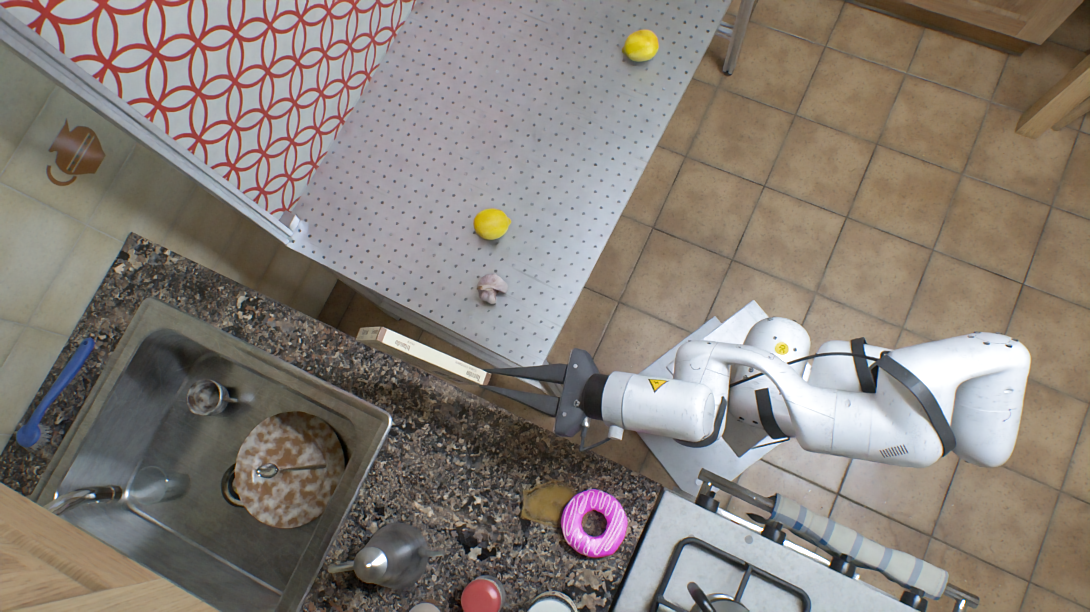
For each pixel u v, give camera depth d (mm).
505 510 1225
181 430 1500
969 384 917
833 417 921
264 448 1461
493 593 1140
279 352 1334
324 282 2245
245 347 1339
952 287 2098
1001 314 2066
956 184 2163
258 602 1332
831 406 927
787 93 2288
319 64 1394
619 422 972
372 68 1566
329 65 1424
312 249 1504
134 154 1359
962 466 1989
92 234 1345
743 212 2218
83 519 1338
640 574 1184
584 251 1437
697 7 1528
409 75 1570
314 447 1455
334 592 1227
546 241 1450
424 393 1285
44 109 1156
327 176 1538
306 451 1455
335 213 1517
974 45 2253
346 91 1516
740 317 1464
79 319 1400
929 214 2153
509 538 1214
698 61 1500
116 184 1349
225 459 1476
